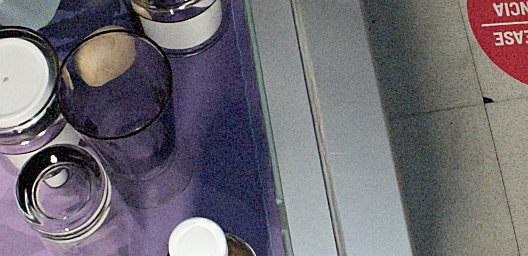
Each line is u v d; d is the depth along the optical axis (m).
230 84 0.802
